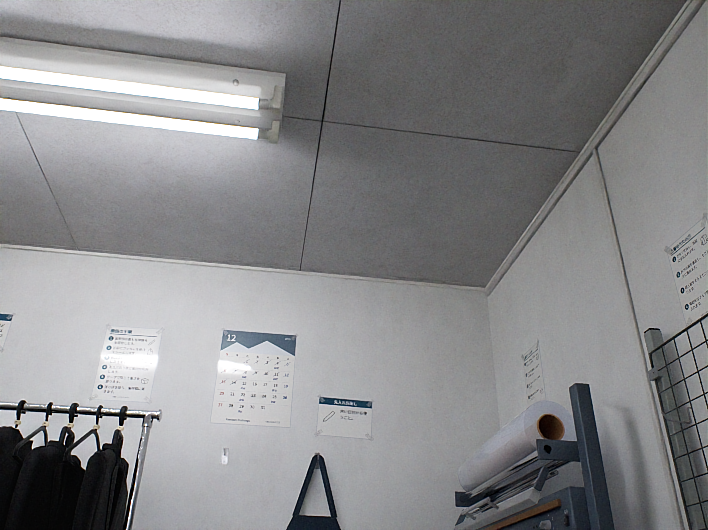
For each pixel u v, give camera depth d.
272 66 1.775
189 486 2.284
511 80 1.804
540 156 2.090
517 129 1.980
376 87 1.837
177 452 2.337
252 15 1.628
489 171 2.163
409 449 2.477
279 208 2.378
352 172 2.182
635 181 1.744
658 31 1.648
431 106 1.900
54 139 2.061
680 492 1.360
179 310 2.622
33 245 2.644
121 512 1.971
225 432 2.400
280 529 2.259
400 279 2.843
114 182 2.256
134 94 1.800
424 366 2.665
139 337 2.535
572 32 1.656
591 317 1.917
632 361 1.677
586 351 1.928
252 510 2.276
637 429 1.626
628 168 1.786
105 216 2.446
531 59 1.737
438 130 1.990
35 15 1.640
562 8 1.593
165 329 2.571
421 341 2.722
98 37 1.698
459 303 2.848
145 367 2.478
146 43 1.713
